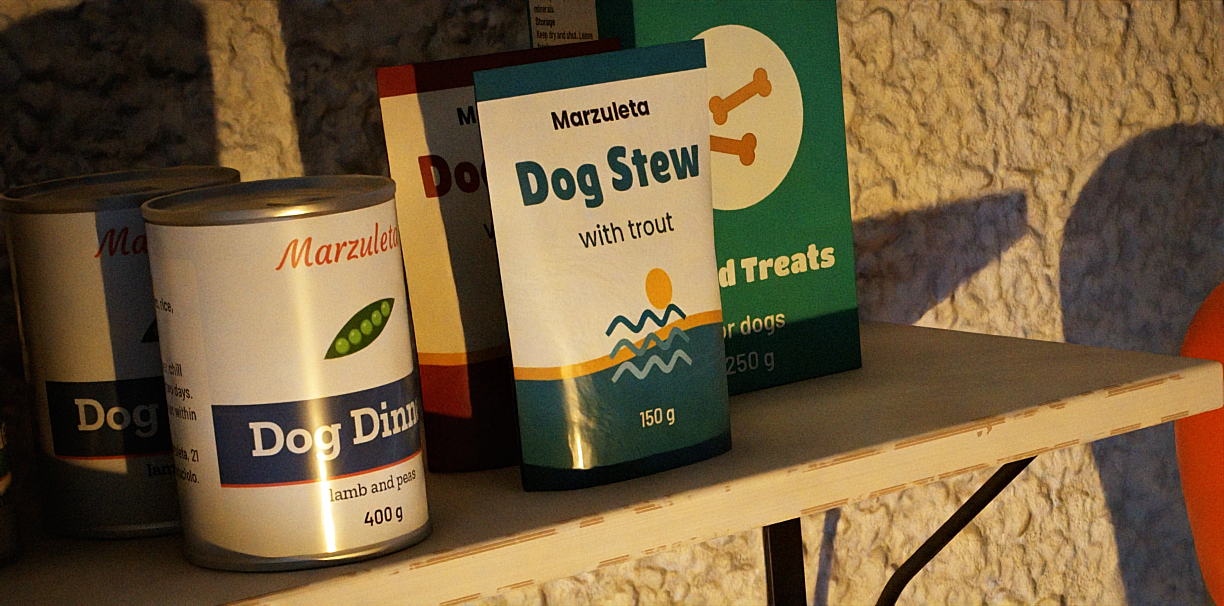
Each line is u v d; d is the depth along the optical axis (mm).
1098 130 1430
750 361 1213
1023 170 1405
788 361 1223
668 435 1086
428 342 1104
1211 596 1339
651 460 1083
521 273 1053
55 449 1053
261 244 962
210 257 965
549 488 1070
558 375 1060
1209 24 1465
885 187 1356
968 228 1389
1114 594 1478
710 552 1325
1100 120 1430
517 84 1048
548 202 1054
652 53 1083
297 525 983
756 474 1071
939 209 1377
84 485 1049
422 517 1014
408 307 1217
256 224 960
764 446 1114
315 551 985
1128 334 1460
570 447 1066
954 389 1188
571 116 1062
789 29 1200
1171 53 1452
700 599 1325
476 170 1101
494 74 1042
